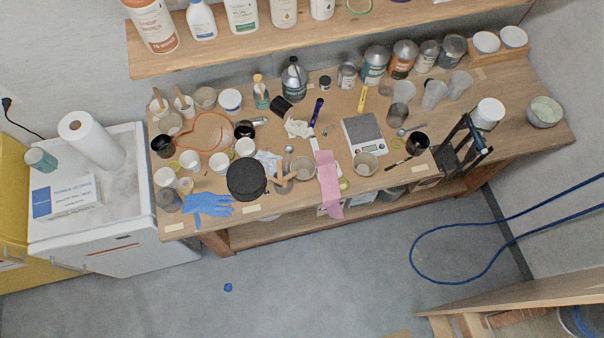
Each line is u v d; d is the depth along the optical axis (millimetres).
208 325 2086
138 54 1144
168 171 1428
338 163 1478
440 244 2276
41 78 1342
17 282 1927
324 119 1586
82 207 1437
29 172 1641
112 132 1623
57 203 1421
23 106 1447
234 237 2085
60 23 1161
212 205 1424
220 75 1574
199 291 2158
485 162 1519
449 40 1611
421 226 2320
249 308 2123
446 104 1621
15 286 1984
